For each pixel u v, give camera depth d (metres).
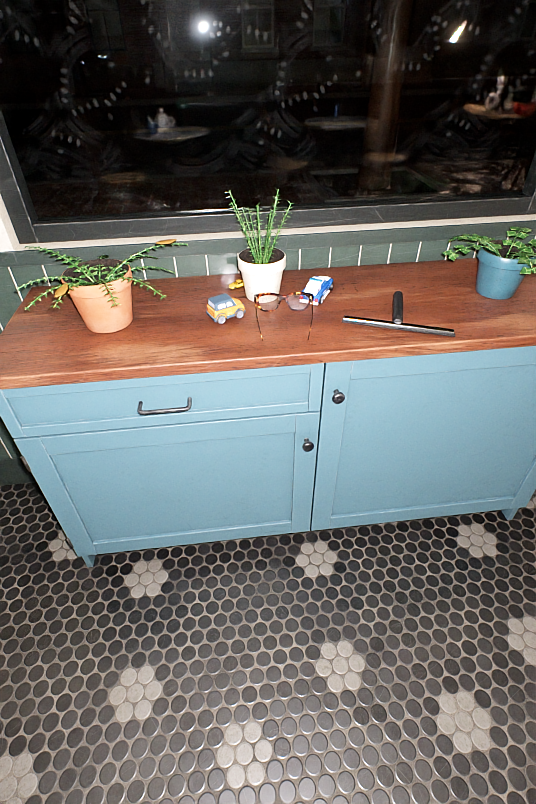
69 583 1.384
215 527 1.340
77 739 1.076
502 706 1.112
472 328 0.997
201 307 1.098
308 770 1.023
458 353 0.995
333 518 1.363
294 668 1.187
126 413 1.011
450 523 1.526
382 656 1.206
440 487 1.338
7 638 1.261
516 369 1.060
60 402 0.969
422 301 1.101
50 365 0.916
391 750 1.049
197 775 1.020
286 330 1.006
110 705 1.130
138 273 1.218
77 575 1.404
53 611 1.318
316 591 1.349
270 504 1.296
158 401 0.999
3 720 1.109
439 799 0.980
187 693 1.147
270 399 1.033
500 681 1.155
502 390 1.101
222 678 1.172
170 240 0.999
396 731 1.077
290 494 1.276
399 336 0.977
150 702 1.133
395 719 1.095
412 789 0.994
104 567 1.424
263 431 1.085
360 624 1.272
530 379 1.087
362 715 1.103
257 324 1.029
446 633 1.249
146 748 1.060
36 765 1.039
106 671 1.190
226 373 0.958
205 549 1.466
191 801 0.986
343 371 0.991
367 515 1.374
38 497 1.645
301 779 1.011
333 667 1.188
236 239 1.185
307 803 0.979
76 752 1.057
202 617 1.296
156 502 1.231
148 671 1.189
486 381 1.075
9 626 1.286
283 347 0.952
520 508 1.568
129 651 1.228
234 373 0.960
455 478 1.317
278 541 1.484
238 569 1.410
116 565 1.428
